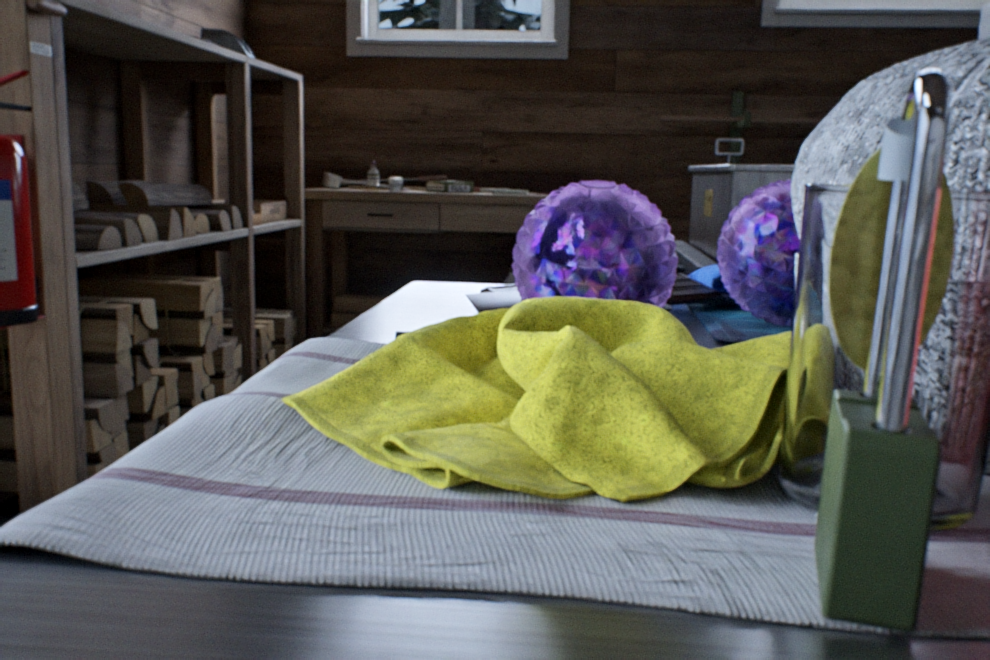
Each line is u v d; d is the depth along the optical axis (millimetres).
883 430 209
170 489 290
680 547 257
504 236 4465
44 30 1992
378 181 4042
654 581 235
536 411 313
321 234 4056
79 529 253
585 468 303
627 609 223
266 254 4588
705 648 205
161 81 3538
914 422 221
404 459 315
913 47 4151
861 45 4169
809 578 239
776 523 278
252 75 3611
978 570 247
